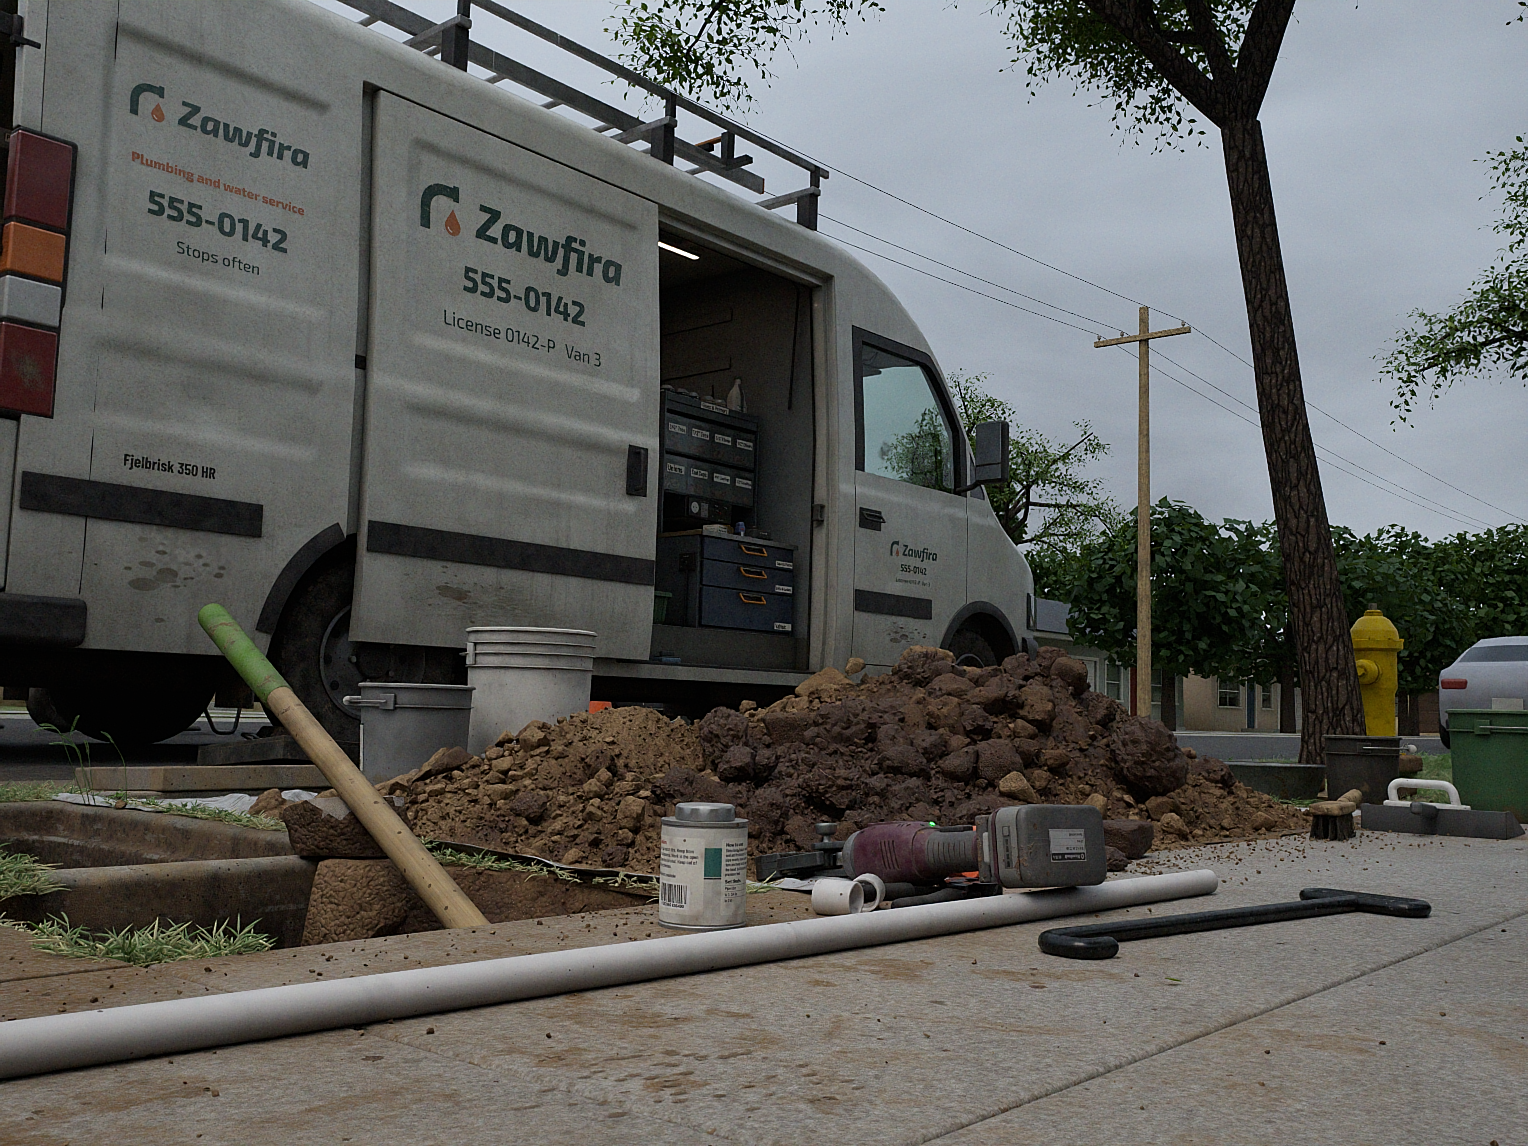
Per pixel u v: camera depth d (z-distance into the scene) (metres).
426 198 4.925
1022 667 2.635
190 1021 0.728
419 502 4.790
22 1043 0.670
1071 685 2.541
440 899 1.492
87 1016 0.699
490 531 5.016
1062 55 7.264
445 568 4.859
